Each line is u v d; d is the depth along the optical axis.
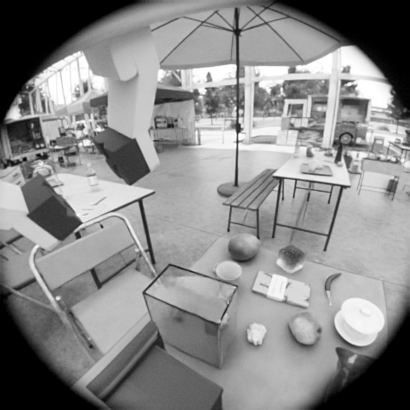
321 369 0.354
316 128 7.211
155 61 0.053
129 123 0.061
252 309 0.507
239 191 2.112
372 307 0.380
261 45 3.152
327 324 0.448
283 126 9.384
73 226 0.062
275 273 0.622
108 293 0.885
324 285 0.561
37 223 0.052
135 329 0.464
